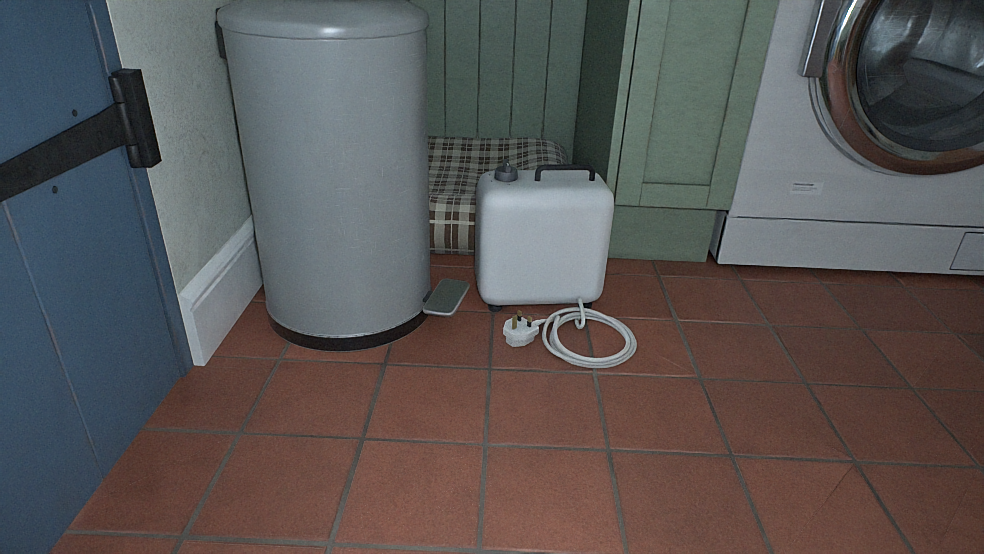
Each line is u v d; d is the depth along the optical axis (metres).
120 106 0.710
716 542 0.692
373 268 0.918
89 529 0.679
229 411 0.846
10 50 0.561
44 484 0.628
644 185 1.132
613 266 1.252
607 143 1.135
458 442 0.815
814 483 0.772
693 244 1.263
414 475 0.761
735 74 1.036
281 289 0.942
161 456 0.773
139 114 0.726
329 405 0.864
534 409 0.873
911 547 0.699
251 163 0.868
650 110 1.068
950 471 0.798
